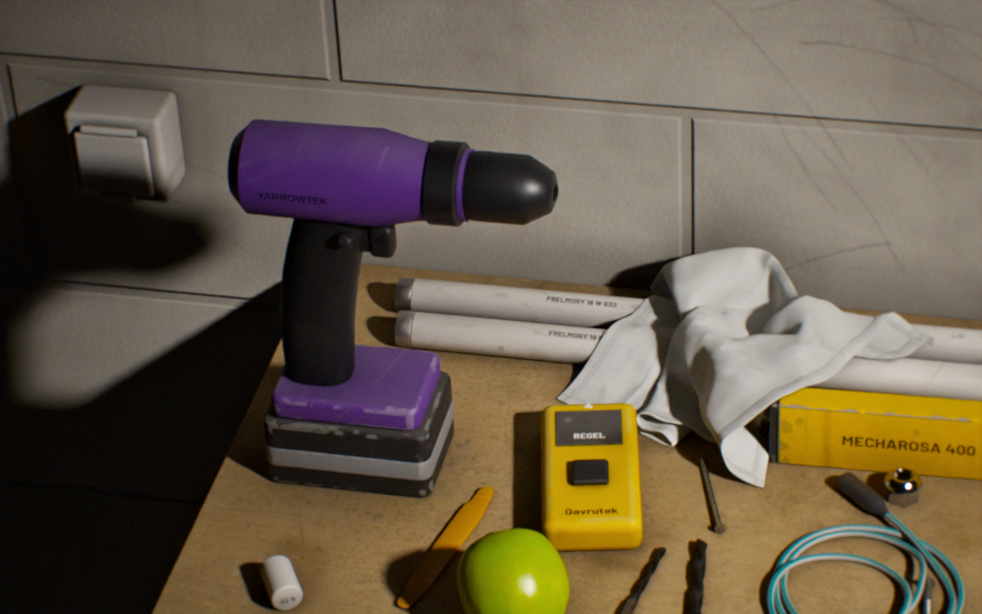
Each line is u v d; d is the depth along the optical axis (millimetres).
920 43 1892
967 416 1839
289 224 2096
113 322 2189
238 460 1916
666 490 1870
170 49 2028
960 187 1951
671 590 1791
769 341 1907
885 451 1864
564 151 2004
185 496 2280
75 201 2128
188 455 2253
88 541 2333
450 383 1897
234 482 1897
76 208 2131
